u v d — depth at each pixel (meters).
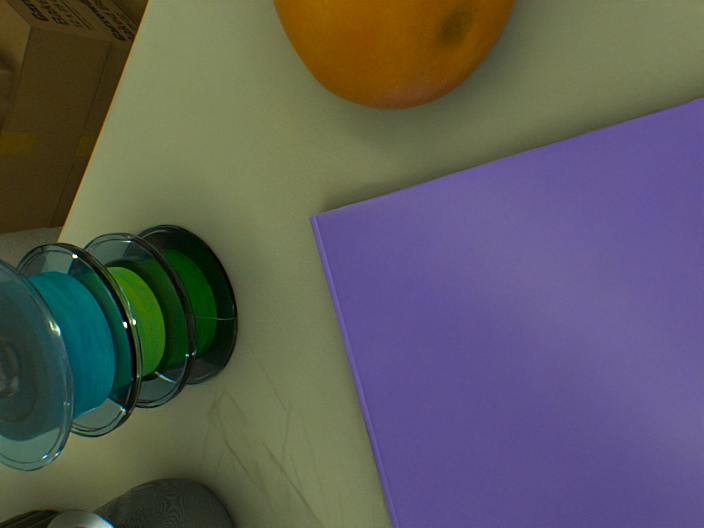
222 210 0.249
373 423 0.212
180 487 0.265
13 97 0.913
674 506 0.162
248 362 0.257
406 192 0.188
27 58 0.883
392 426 0.208
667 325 0.154
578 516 0.177
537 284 0.170
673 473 0.160
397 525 0.215
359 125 0.205
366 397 0.212
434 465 0.201
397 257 0.194
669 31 0.152
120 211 0.286
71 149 1.062
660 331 0.155
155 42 0.252
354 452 0.233
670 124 0.146
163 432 0.299
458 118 0.185
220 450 0.278
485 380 0.185
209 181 0.250
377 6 0.128
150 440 0.306
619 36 0.157
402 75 0.142
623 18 0.156
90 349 0.206
